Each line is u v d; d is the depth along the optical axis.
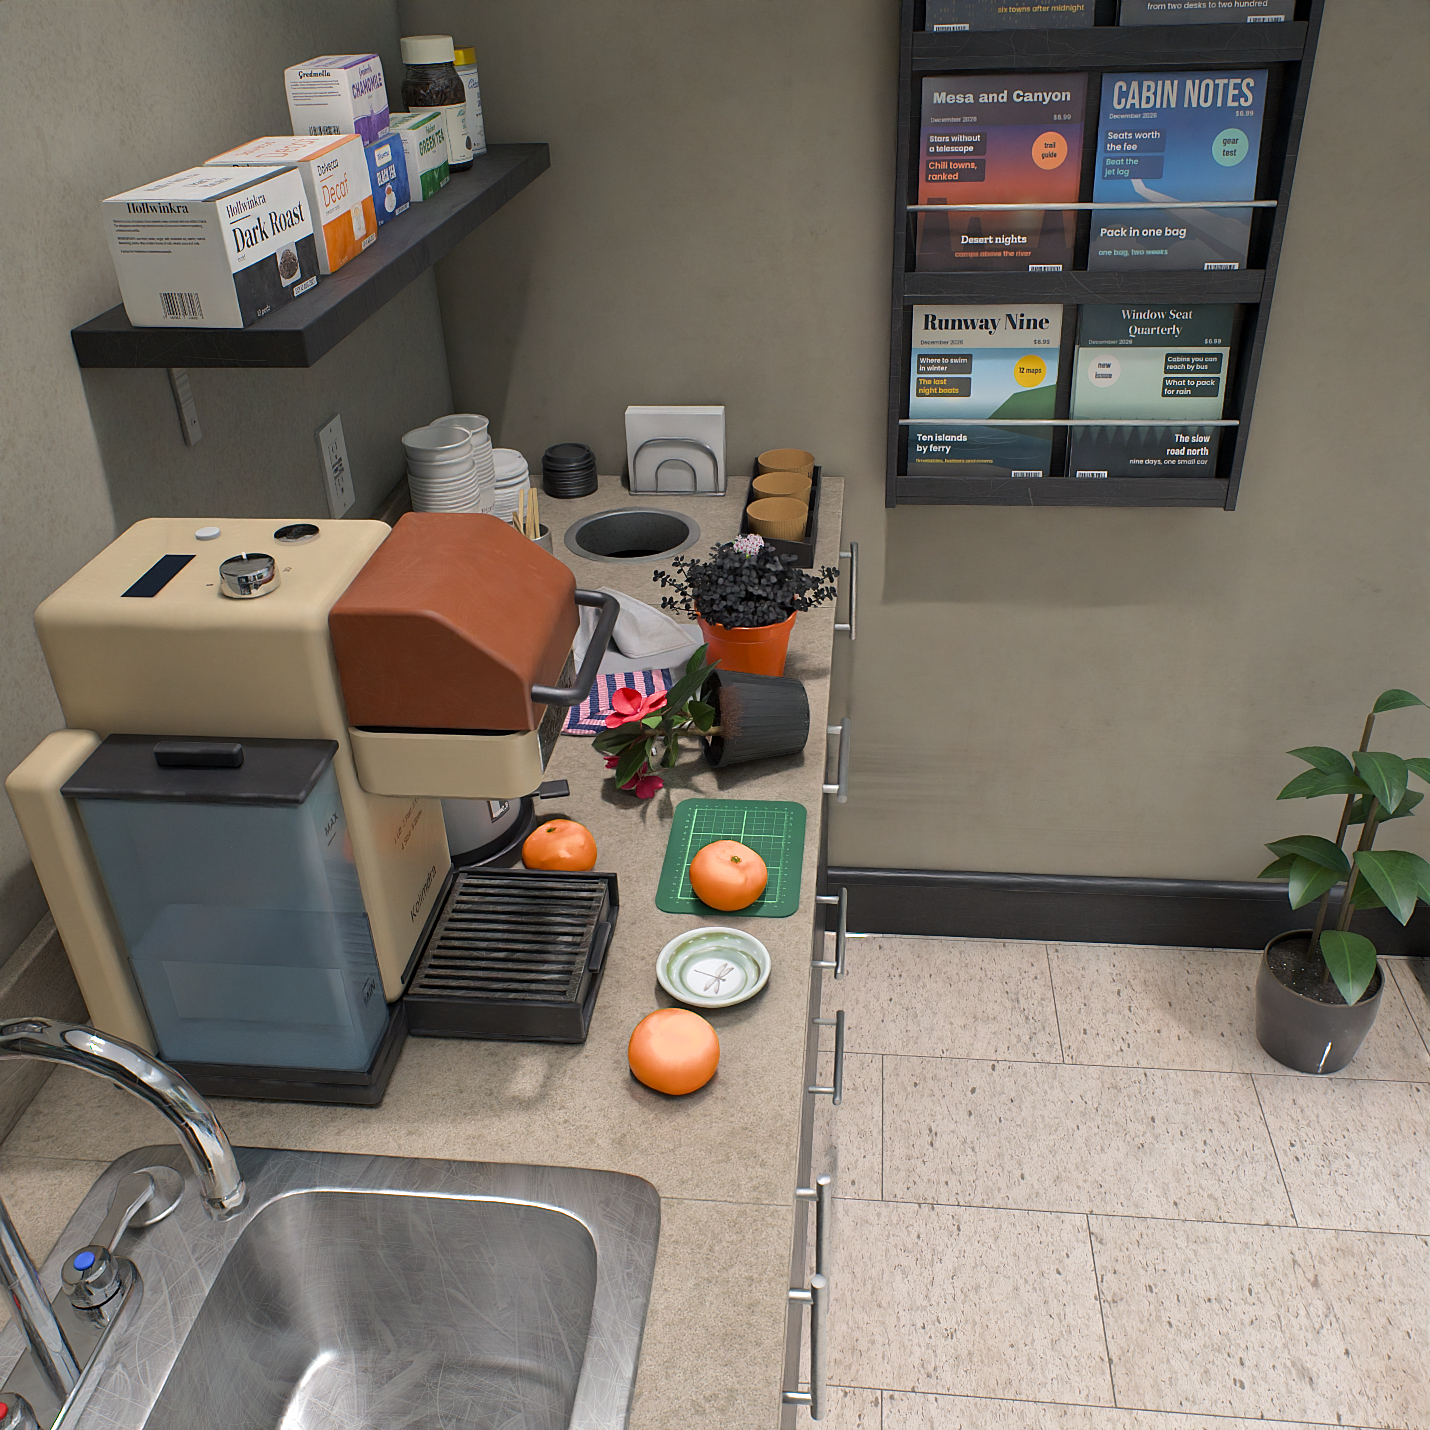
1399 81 1.764
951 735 2.355
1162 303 1.860
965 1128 2.172
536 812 1.368
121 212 1.060
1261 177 1.826
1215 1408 1.761
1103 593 2.185
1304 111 1.718
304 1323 1.008
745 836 1.317
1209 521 2.103
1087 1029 2.349
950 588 2.209
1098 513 2.115
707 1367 0.846
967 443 2.014
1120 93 1.783
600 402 2.106
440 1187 0.967
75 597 0.934
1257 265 1.862
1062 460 2.060
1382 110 1.784
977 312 1.948
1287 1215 2.010
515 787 0.955
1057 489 2.013
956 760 2.380
